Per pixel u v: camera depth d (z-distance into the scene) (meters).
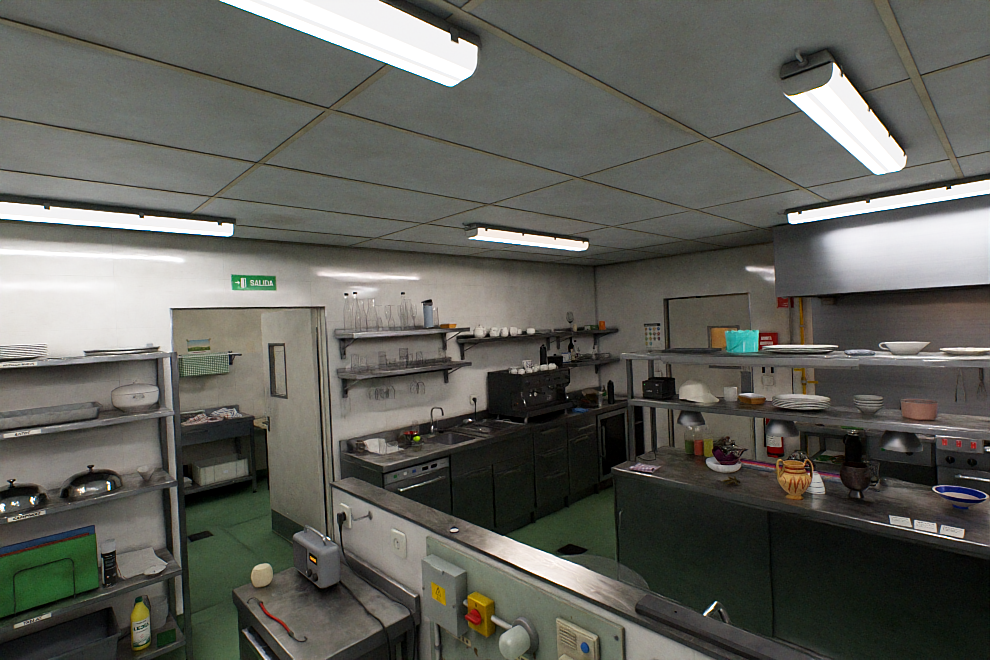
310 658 1.467
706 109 1.647
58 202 2.354
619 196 2.779
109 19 1.045
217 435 5.605
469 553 1.504
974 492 2.346
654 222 3.603
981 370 3.801
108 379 2.955
